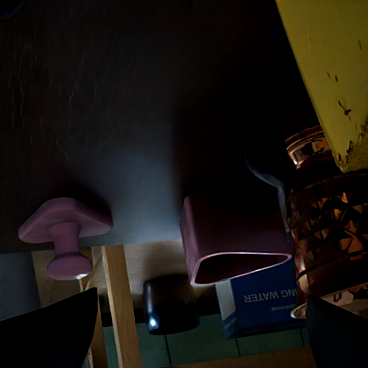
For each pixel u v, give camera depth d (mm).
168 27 309
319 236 398
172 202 514
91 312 239
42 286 3353
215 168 469
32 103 349
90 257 2828
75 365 224
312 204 409
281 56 349
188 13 302
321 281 388
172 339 4087
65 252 482
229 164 467
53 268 474
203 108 387
